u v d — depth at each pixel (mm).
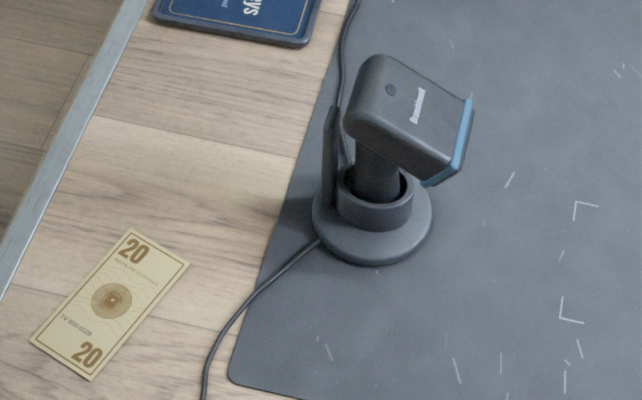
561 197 899
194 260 844
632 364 814
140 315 811
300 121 930
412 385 793
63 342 795
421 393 790
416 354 807
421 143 726
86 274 831
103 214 863
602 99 964
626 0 1038
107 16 2065
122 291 822
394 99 726
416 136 725
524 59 985
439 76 967
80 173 884
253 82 952
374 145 733
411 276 846
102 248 845
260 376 789
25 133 1895
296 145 915
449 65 975
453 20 1007
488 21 1009
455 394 791
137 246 845
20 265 832
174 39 975
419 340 814
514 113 948
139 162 894
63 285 824
